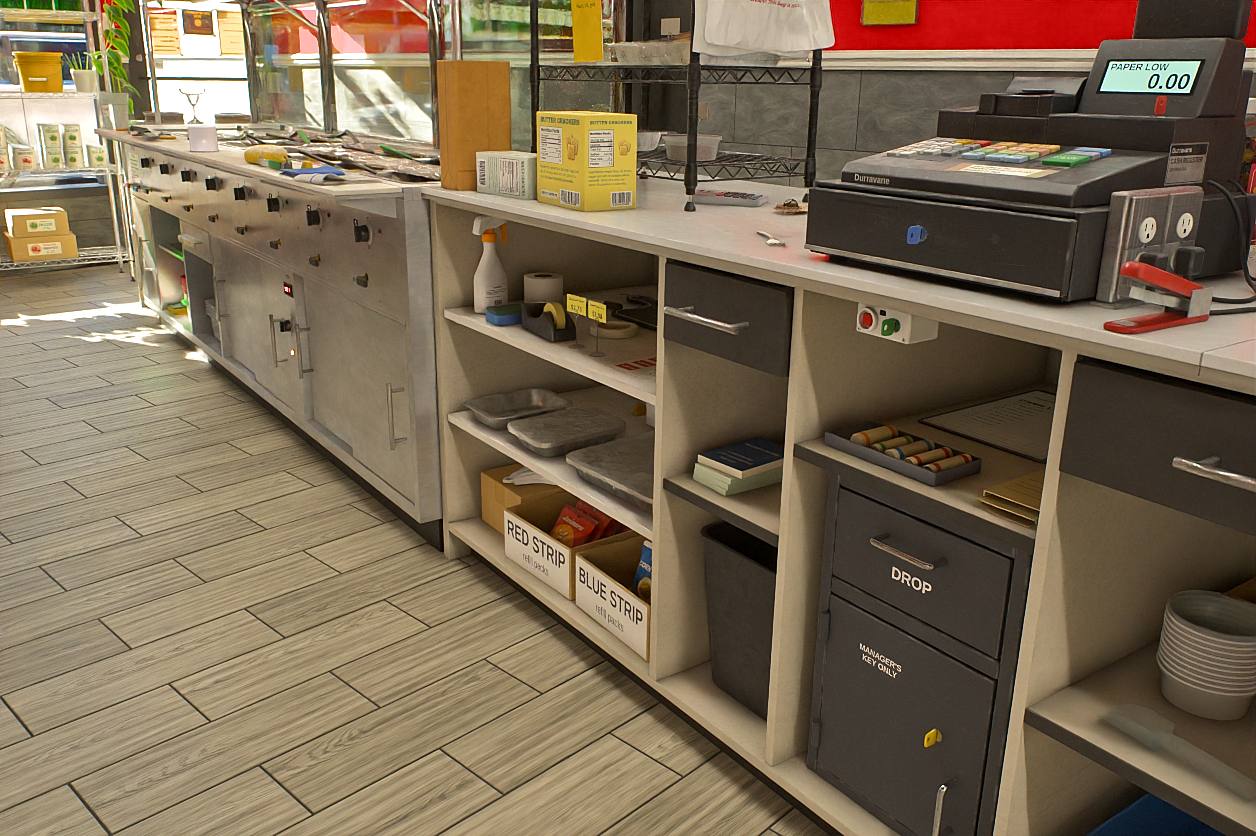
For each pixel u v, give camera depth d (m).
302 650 2.218
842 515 1.538
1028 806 1.346
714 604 1.867
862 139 4.121
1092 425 1.127
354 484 3.116
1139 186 1.258
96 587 2.475
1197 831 1.564
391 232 2.451
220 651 2.210
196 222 3.935
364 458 2.862
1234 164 1.374
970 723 1.404
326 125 4.265
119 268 6.433
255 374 3.622
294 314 3.149
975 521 1.289
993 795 1.394
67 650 2.205
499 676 2.133
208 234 3.823
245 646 2.231
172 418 3.681
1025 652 1.260
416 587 2.497
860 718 1.577
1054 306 1.200
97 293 5.709
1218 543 1.475
